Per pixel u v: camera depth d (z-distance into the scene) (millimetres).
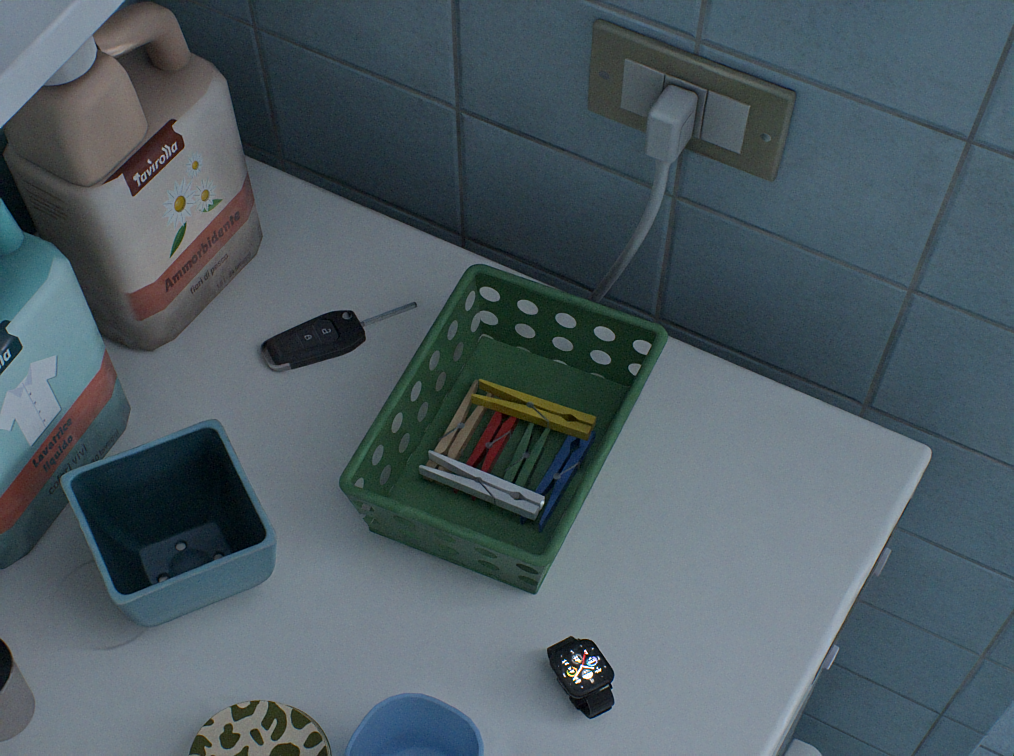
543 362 1050
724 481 1010
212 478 975
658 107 944
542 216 1154
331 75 1140
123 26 901
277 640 960
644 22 941
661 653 953
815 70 905
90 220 933
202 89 951
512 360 1052
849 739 1649
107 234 943
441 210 1213
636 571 980
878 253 1006
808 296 1077
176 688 946
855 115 918
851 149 942
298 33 1119
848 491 1006
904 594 1346
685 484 1009
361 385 1048
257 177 1134
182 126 942
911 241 982
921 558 1284
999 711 1434
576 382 1043
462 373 1047
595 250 1156
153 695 944
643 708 936
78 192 917
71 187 917
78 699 943
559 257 1186
